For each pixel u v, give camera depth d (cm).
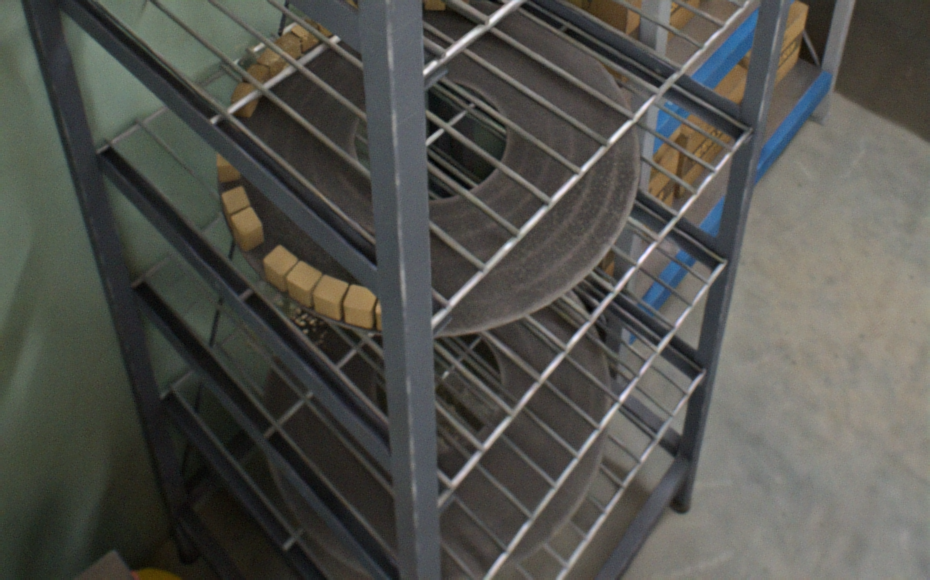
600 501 171.5
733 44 174.5
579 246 108.7
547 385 121.5
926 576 162.4
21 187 118.5
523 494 133.7
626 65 135.7
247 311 100.8
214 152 142.7
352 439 139.5
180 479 152.9
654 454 178.3
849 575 162.4
